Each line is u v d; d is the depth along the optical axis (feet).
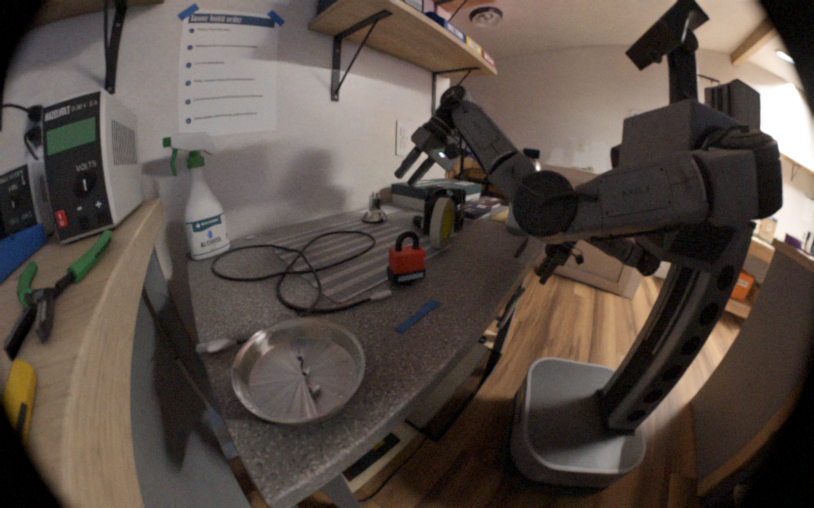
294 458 0.357
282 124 1.566
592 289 5.275
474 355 2.716
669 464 1.001
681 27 0.408
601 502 1.069
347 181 2.174
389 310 0.886
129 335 0.253
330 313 0.849
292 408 0.444
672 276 1.173
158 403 0.538
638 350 1.399
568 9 3.763
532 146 8.052
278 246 1.350
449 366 0.683
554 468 1.202
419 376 0.605
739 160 0.275
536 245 1.547
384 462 1.512
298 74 1.509
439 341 0.737
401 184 2.424
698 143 0.535
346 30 1.469
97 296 0.192
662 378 1.024
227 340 0.611
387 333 0.768
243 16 1.022
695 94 0.619
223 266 1.112
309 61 1.528
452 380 2.374
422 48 1.867
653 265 1.630
